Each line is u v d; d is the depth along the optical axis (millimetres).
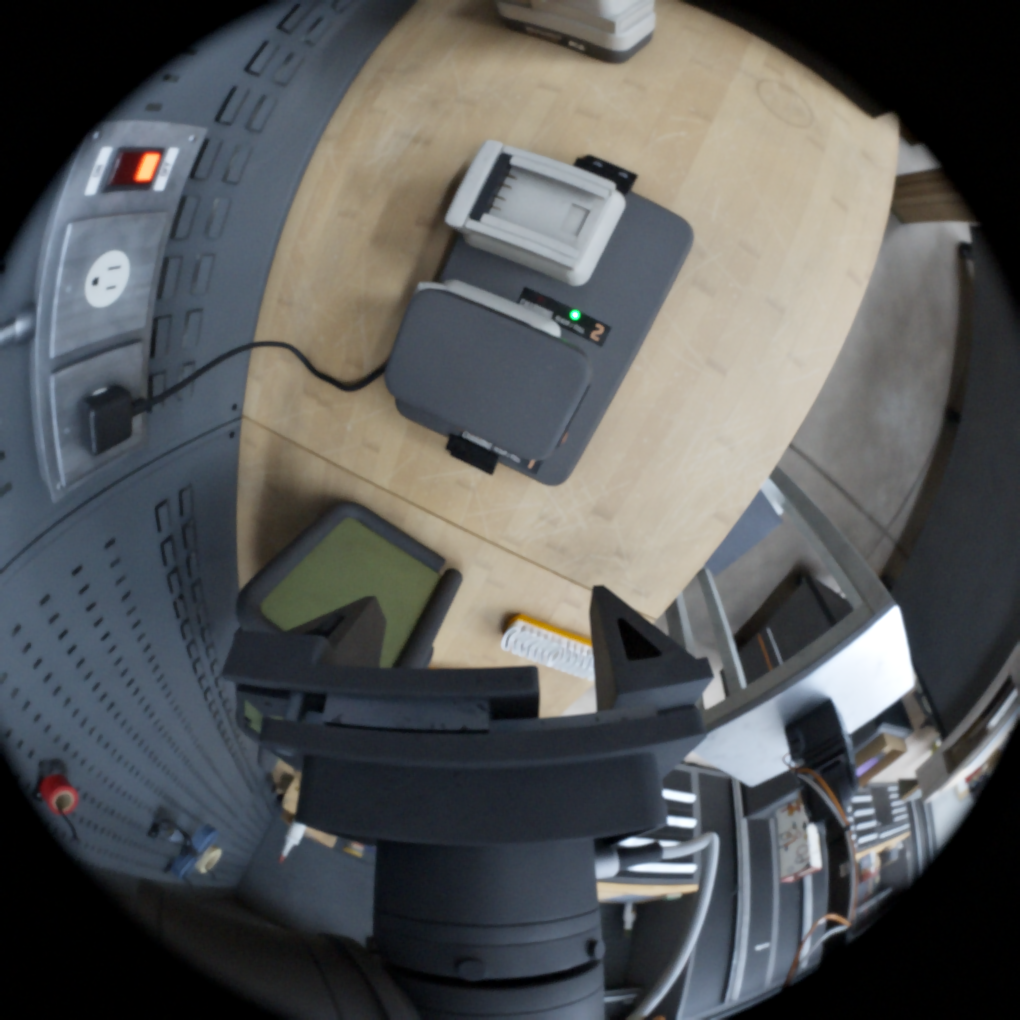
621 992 746
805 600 1156
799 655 444
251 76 110
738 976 558
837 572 700
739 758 512
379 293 316
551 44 166
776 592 1399
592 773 70
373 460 395
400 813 65
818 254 214
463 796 68
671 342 289
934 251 547
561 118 213
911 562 983
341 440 392
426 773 72
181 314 237
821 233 203
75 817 129
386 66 193
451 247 262
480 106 216
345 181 266
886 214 157
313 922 921
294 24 79
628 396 318
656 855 79
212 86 89
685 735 71
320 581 323
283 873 1092
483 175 196
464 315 209
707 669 107
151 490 293
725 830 1582
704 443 321
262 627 253
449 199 267
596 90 191
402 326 219
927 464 967
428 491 399
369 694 86
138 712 324
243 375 369
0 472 94
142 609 320
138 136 63
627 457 342
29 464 126
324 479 419
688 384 302
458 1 132
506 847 61
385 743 75
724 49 119
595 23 113
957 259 479
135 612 307
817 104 118
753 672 1261
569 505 375
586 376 213
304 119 202
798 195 192
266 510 462
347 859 1319
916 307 725
